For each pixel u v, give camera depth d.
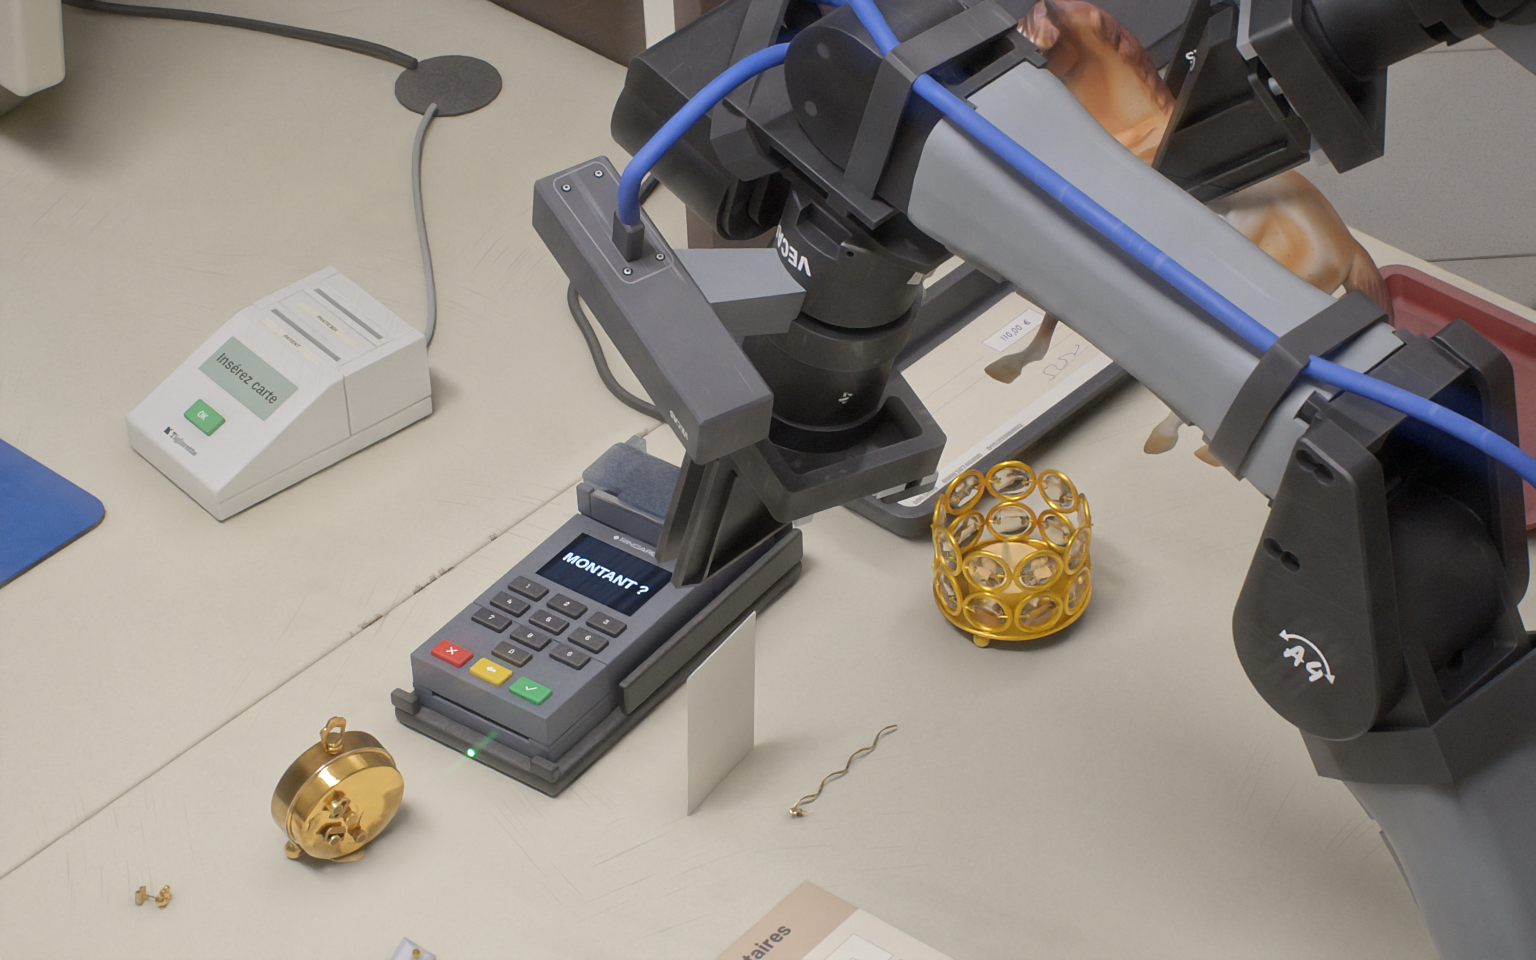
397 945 1.907
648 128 1.603
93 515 2.155
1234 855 1.941
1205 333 1.451
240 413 2.160
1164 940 1.902
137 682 2.063
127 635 2.090
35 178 2.391
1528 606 2.062
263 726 2.035
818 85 1.533
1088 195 1.480
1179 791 1.974
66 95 2.453
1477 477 1.488
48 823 1.990
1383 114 1.677
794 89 1.544
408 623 2.088
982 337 2.234
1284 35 1.626
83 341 2.273
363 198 2.363
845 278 1.574
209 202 2.366
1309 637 1.459
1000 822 1.964
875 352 1.606
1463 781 1.475
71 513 2.157
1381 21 1.643
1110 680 2.034
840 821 1.968
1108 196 1.481
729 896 1.934
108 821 1.989
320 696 2.049
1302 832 1.950
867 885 1.936
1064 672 2.040
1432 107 3.684
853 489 1.634
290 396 2.155
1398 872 1.928
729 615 2.054
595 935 1.919
